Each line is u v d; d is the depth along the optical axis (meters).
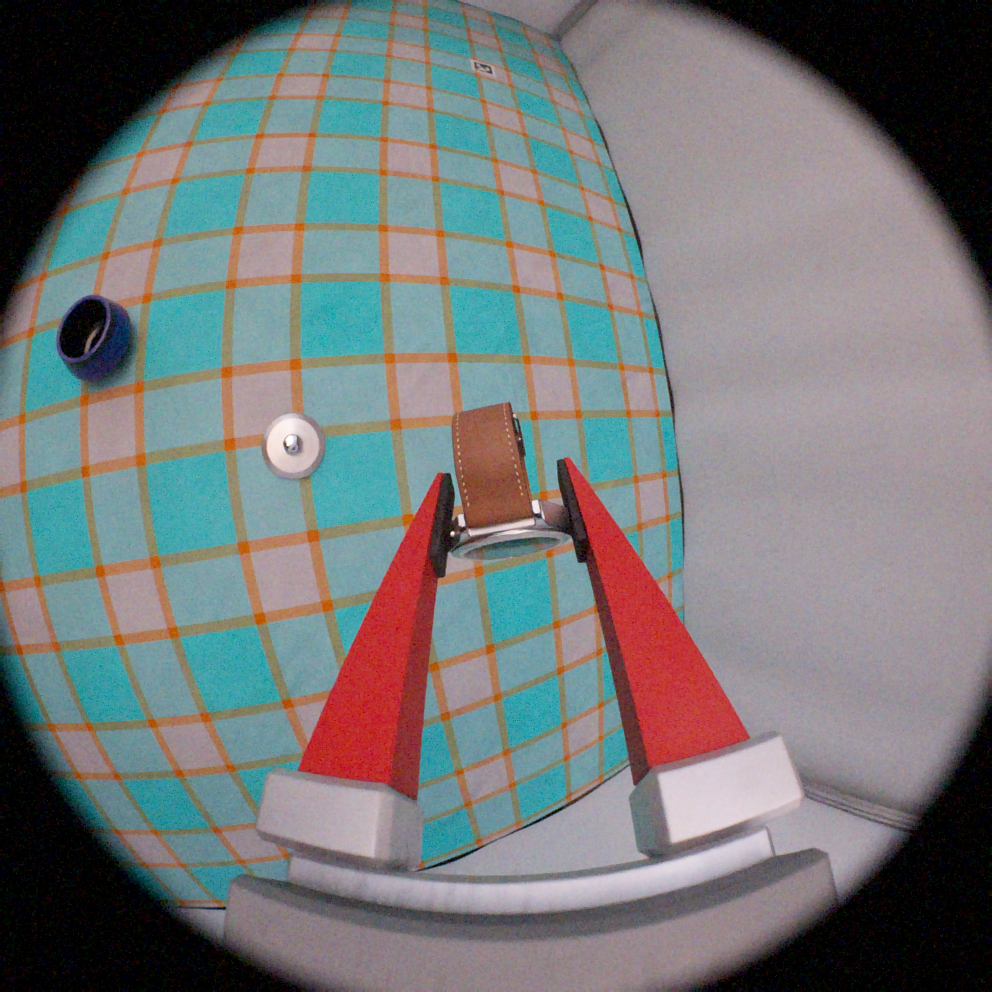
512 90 0.466
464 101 0.421
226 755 0.298
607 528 0.076
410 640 0.059
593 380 0.537
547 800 0.517
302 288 0.344
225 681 0.309
